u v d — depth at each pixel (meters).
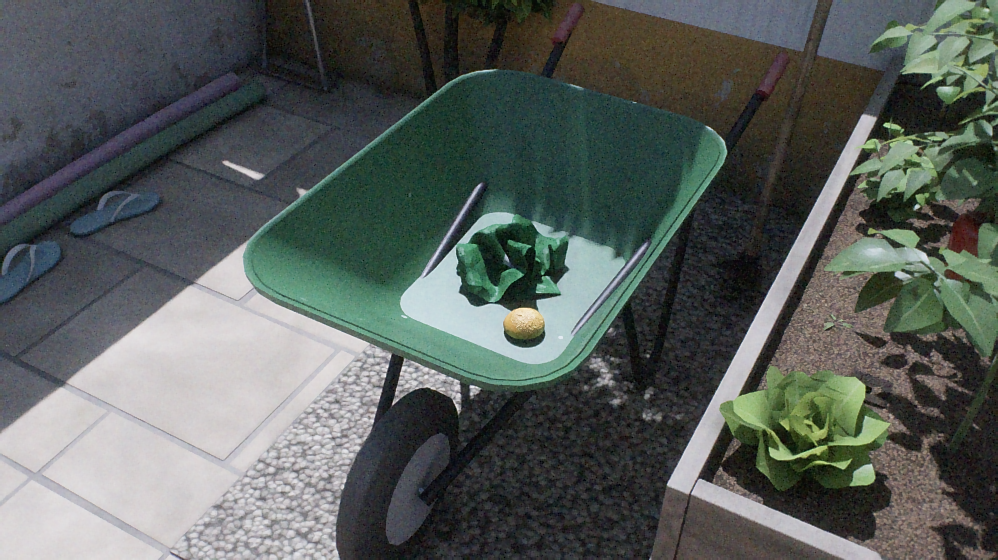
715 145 1.876
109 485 1.909
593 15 2.682
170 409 2.069
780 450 1.314
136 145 2.776
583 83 2.818
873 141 1.824
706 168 1.867
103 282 2.392
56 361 2.173
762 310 1.578
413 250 1.920
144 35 2.855
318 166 2.827
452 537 1.834
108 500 1.881
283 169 2.810
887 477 1.363
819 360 1.542
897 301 1.058
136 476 1.929
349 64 3.226
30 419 2.038
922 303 1.066
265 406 2.084
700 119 2.695
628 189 1.998
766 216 2.398
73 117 2.723
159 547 1.805
